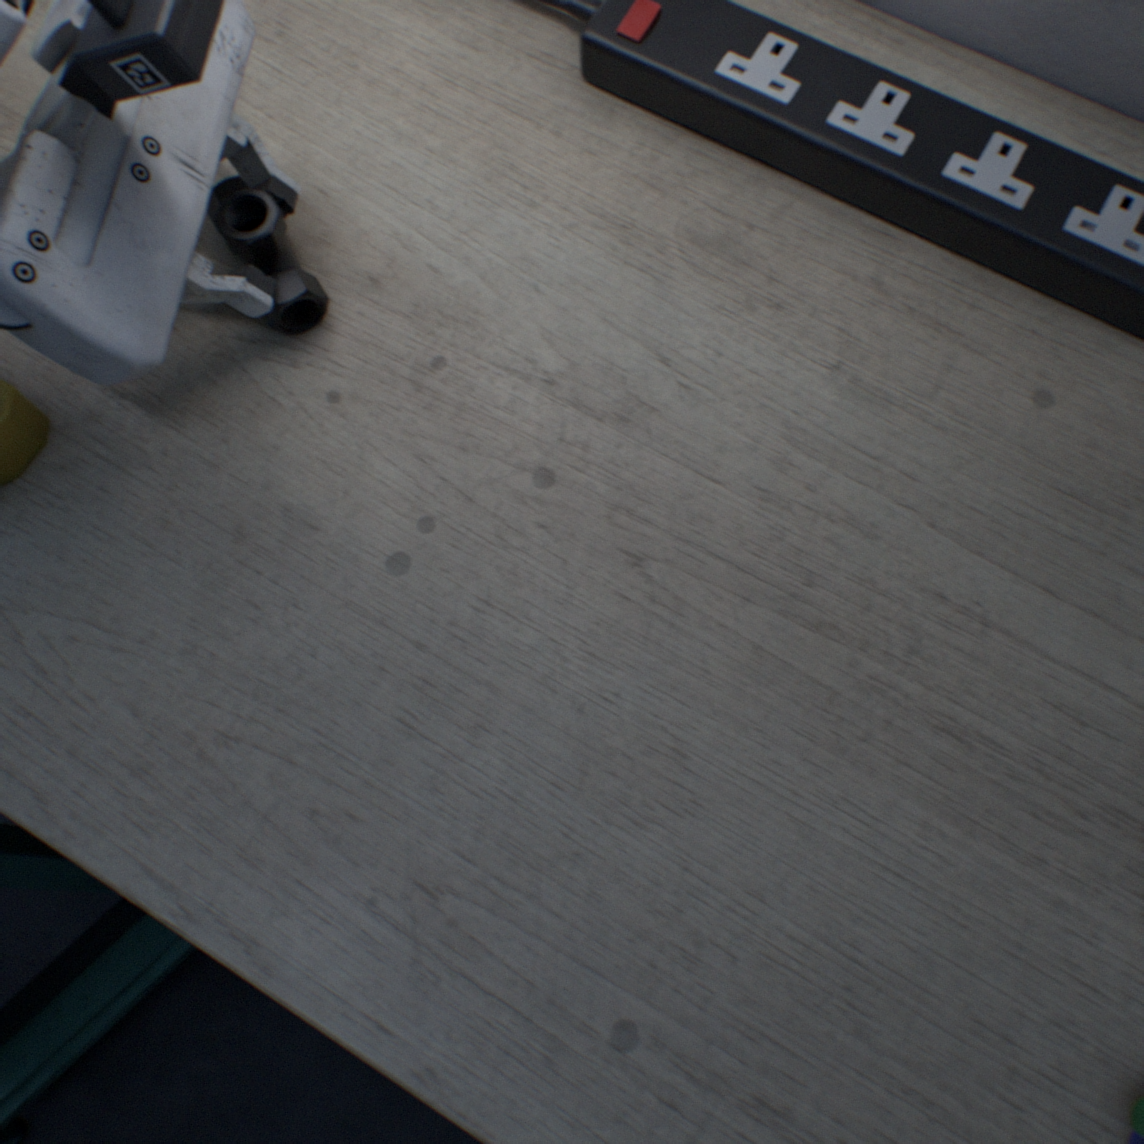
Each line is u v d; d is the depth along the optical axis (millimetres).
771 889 430
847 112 521
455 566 479
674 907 429
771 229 538
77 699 460
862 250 534
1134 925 424
